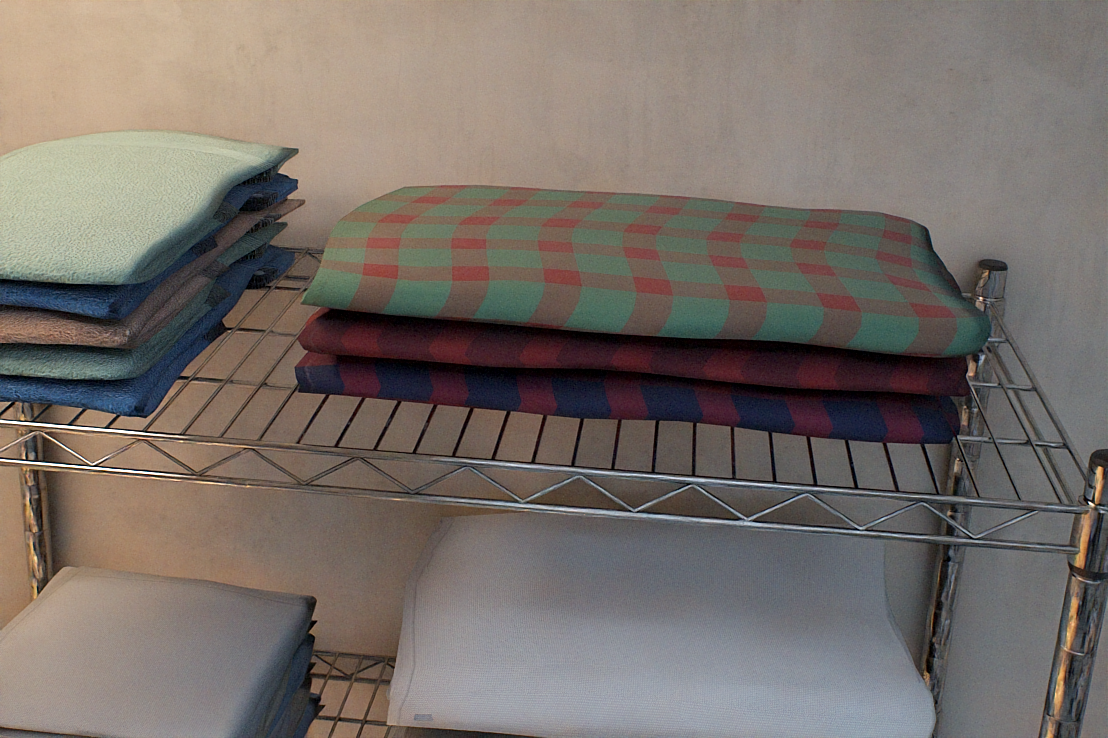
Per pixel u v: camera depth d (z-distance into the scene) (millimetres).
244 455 1467
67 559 1527
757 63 1293
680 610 1150
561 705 1065
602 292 988
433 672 1080
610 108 1319
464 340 1004
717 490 1428
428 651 1098
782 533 1282
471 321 998
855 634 1142
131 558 1519
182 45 1339
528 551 1237
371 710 1549
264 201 1233
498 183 1351
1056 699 968
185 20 1331
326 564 1498
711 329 964
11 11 1345
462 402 1017
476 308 987
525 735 1081
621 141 1328
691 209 1170
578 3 1292
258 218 1240
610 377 1020
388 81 1331
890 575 1439
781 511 1429
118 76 1355
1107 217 1306
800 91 1297
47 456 1490
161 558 1515
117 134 1287
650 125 1320
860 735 1057
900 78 1285
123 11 1334
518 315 985
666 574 1202
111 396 990
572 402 1003
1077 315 1337
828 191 1323
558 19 1298
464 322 1021
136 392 1001
